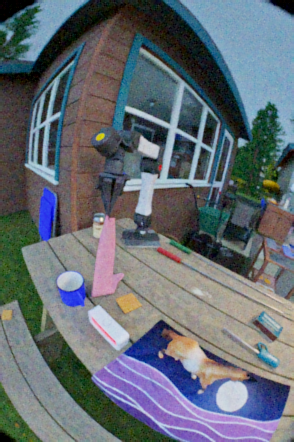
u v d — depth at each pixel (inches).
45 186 47.41
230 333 15.13
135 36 18.56
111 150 14.37
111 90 25.69
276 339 13.88
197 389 9.17
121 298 18.72
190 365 8.79
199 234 113.24
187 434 4.40
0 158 66.62
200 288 23.03
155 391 8.96
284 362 10.00
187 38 24.20
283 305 19.82
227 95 61.16
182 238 96.31
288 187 124.18
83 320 14.79
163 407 7.40
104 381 9.08
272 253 45.40
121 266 24.86
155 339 14.43
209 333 15.69
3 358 11.19
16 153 75.50
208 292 22.39
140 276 23.58
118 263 25.39
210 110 64.68
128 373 10.39
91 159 31.25
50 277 18.99
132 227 38.33
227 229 116.61
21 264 52.14
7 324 17.50
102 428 7.68
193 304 19.92
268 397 6.23
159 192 57.23
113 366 10.77
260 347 12.67
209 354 12.97
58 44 25.66
